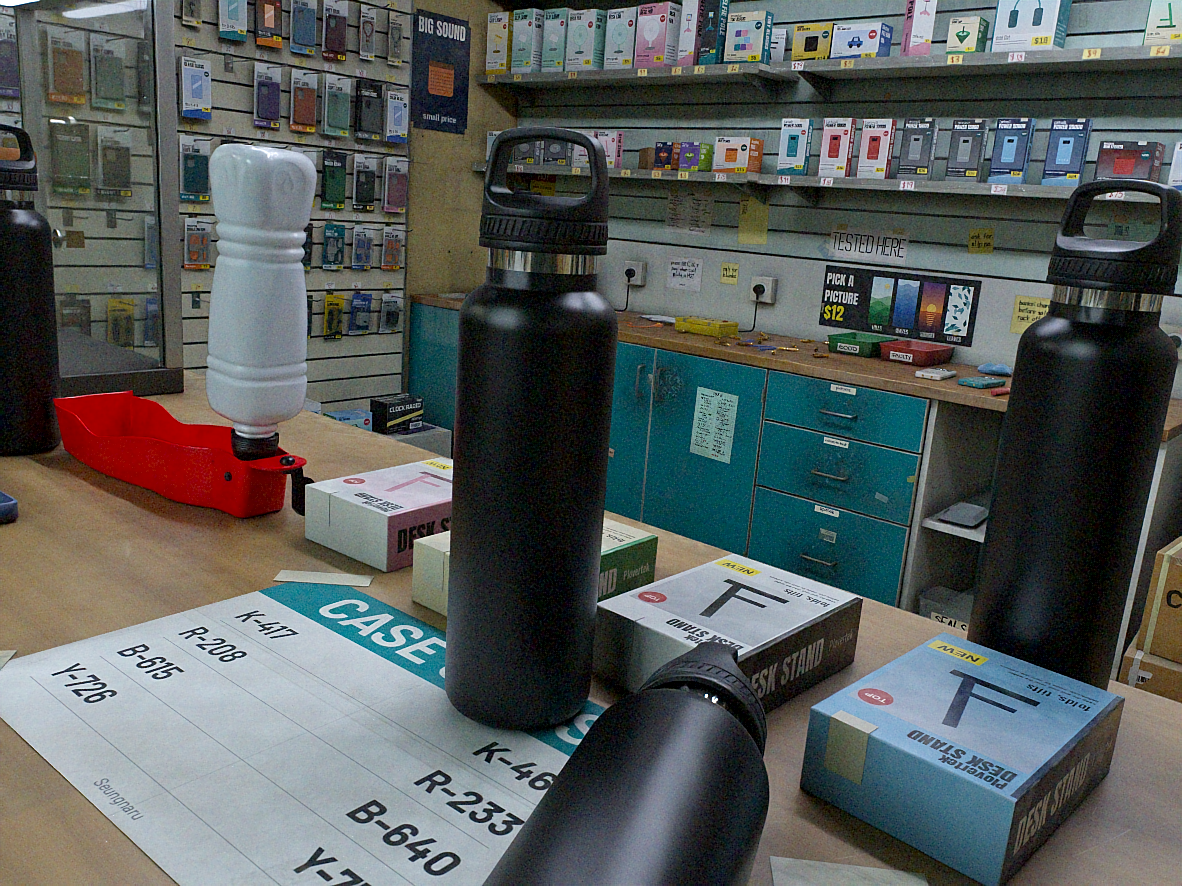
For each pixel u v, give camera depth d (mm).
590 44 3489
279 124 3254
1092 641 494
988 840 374
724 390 2930
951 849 385
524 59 3696
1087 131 2485
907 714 424
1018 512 497
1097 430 468
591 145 414
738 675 402
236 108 3158
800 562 2833
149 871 352
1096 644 495
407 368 3929
